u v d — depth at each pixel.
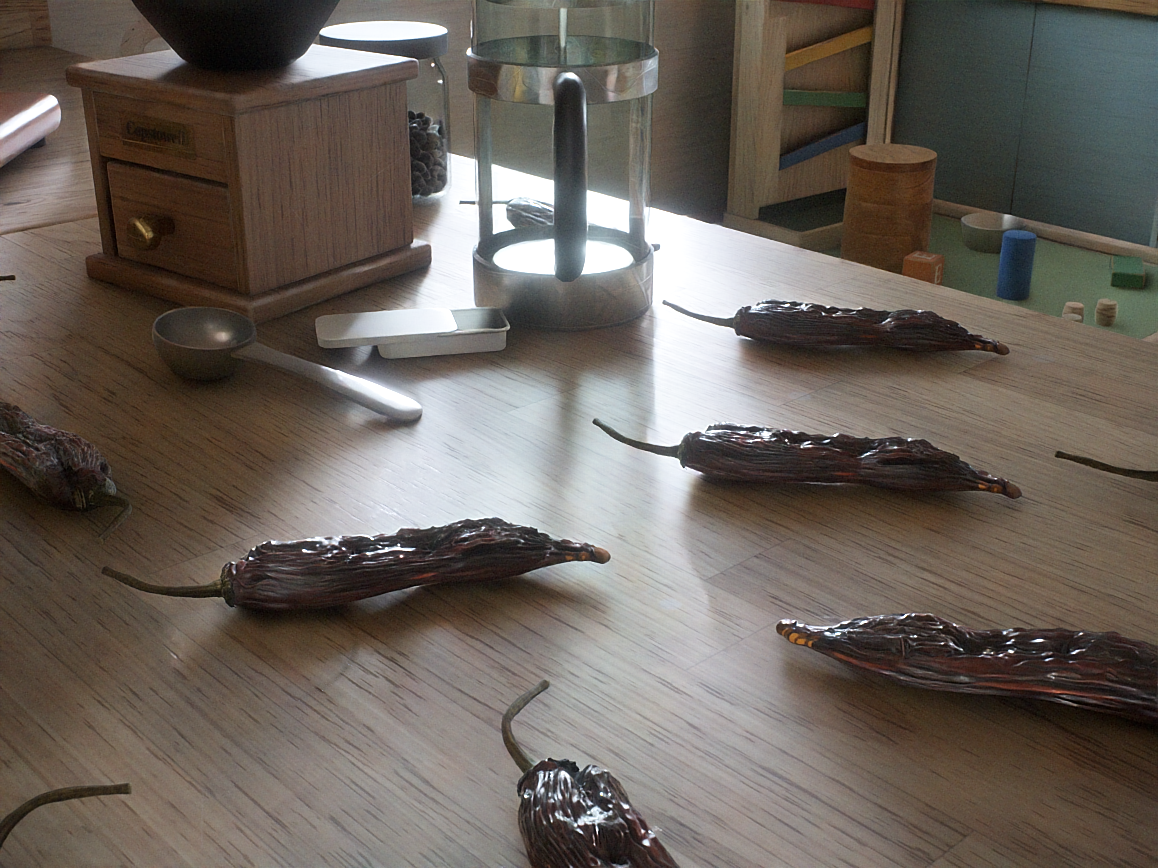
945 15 2.274
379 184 0.725
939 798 0.360
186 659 0.417
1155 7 2.012
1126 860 0.340
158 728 0.386
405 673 0.411
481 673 0.411
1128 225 2.149
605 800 0.332
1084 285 1.870
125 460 0.540
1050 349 0.649
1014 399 0.596
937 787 0.364
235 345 0.599
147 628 0.432
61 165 0.961
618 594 0.451
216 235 0.678
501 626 0.434
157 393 0.600
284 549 0.445
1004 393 0.602
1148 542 0.483
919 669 0.395
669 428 0.568
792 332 0.641
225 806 0.357
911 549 0.478
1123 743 0.381
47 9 1.389
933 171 1.865
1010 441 0.558
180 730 0.386
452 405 0.589
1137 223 2.138
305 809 0.356
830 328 0.638
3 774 0.368
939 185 2.367
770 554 0.475
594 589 0.454
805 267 0.760
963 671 0.392
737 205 2.045
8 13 1.366
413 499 0.511
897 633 0.405
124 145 0.696
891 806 0.358
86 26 1.439
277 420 0.575
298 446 0.552
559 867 0.317
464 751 0.378
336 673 0.411
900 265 1.885
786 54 2.025
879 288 0.728
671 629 0.433
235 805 0.357
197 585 0.436
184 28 0.664
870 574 0.463
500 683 0.406
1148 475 0.509
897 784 0.365
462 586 0.456
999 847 0.344
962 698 0.400
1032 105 2.208
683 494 0.515
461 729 0.386
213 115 0.651
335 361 0.634
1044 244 2.038
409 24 0.874
